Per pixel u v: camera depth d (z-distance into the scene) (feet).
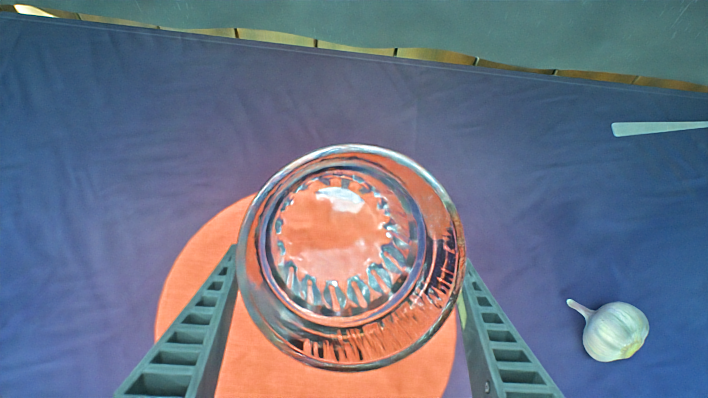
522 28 1.924
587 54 2.026
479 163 1.940
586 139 1.999
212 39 2.073
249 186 1.863
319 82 2.028
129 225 1.791
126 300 1.702
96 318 1.678
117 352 1.645
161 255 1.760
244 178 1.872
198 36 2.075
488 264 1.806
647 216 1.899
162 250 1.766
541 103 2.045
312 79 2.031
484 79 2.071
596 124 2.024
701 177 1.966
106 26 2.070
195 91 1.987
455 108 2.018
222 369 1.643
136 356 1.644
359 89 2.026
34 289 1.700
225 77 2.015
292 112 1.976
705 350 1.739
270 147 1.920
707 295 1.806
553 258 1.825
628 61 2.050
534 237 1.849
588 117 2.034
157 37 2.063
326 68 2.052
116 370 1.626
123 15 2.066
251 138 1.929
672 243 1.867
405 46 2.097
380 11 1.920
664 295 1.798
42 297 1.692
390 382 1.654
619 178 1.947
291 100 1.994
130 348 1.651
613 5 1.804
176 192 1.841
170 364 0.516
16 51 2.009
